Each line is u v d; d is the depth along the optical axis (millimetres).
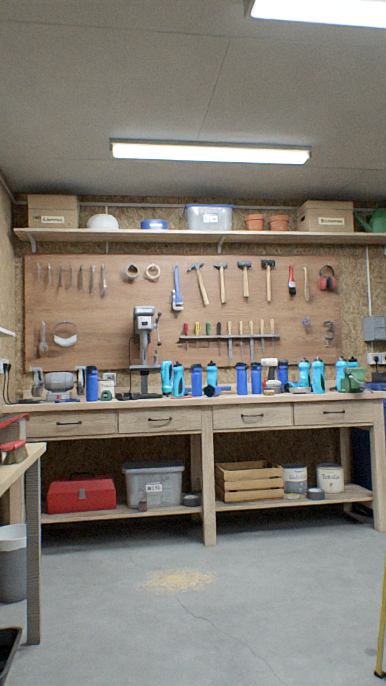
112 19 1879
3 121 2599
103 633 2040
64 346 3544
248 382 3749
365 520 3456
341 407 3199
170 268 3694
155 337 3642
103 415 2979
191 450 3564
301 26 1947
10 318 3391
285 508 3725
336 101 2499
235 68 2204
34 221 3381
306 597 2310
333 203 3687
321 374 3180
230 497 3200
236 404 3101
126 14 1855
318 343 3821
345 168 3338
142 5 1812
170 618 2149
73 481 3142
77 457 3532
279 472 3270
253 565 2710
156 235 3534
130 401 2973
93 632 2050
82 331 3569
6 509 3164
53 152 2973
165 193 3699
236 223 3821
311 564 2701
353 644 1904
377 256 3972
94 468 3544
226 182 3520
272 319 3734
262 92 2399
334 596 2312
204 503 3035
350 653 1844
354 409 3211
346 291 3914
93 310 3591
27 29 1919
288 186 3631
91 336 3576
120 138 2820
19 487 2887
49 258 3571
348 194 3833
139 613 2202
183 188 3610
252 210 3847
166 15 1866
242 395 3273
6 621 2164
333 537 3125
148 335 3511
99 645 1949
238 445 3705
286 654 1850
